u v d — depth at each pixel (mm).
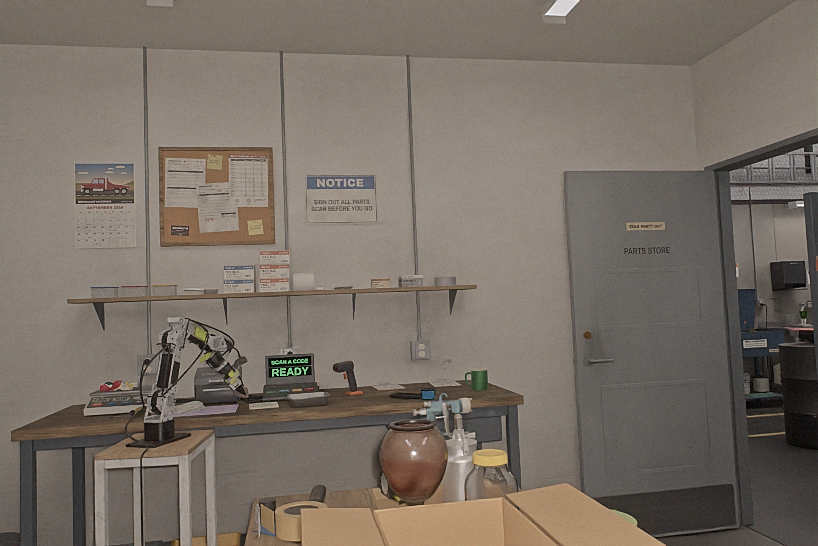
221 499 3248
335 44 3377
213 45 3326
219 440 3265
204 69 3374
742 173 8068
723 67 3614
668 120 3851
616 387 3504
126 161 3272
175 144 3322
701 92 3812
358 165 3490
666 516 3509
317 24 3131
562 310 3648
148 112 3308
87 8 2875
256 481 3285
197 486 3231
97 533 2131
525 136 3677
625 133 3794
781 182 7799
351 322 3426
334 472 3359
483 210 3602
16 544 2924
